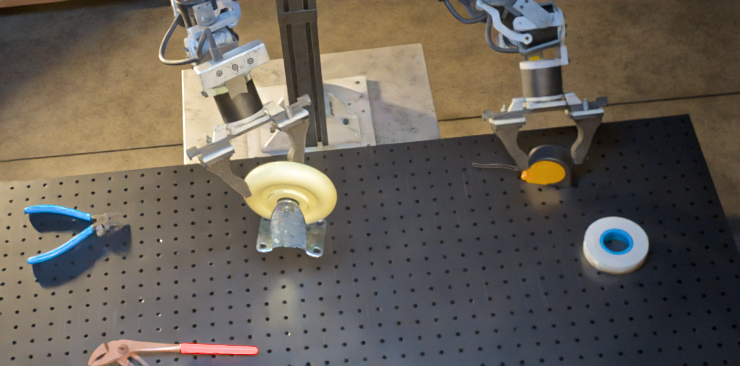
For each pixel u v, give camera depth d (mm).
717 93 2909
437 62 3073
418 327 1786
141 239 1944
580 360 1723
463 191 1930
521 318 1776
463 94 2997
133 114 3082
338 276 1857
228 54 1657
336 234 1906
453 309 1798
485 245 1862
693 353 1710
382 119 2349
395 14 3196
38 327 1862
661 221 1856
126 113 3086
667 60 2990
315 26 2102
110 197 2004
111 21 3303
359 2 3239
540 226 1872
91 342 1835
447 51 3093
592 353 1728
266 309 1836
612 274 1804
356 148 2009
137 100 3110
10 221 1997
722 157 2790
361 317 1808
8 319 1878
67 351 1830
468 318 1786
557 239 1854
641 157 1931
